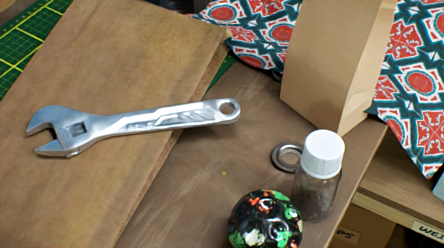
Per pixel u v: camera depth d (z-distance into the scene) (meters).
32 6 0.722
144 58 0.610
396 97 0.622
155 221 0.521
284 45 0.690
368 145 0.582
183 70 0.601
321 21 0.525
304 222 0.522
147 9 0.649
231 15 0.747
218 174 0.556
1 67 0.648
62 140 0.540
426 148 0.631
